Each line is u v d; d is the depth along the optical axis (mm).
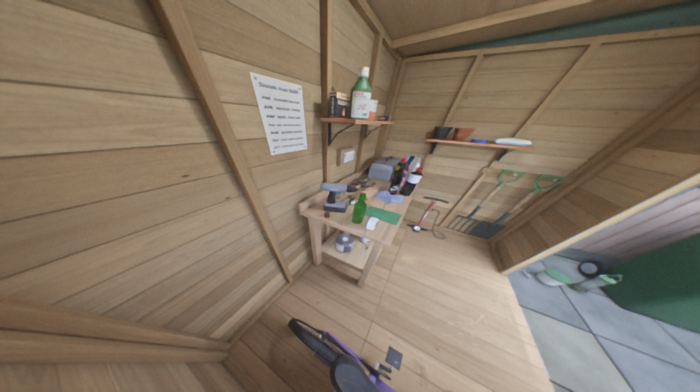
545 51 894
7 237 247
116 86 271
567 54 868
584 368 843
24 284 276
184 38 290
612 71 838
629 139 939
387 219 814
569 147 1066
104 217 321
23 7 196
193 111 364
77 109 251
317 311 1035
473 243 1700
